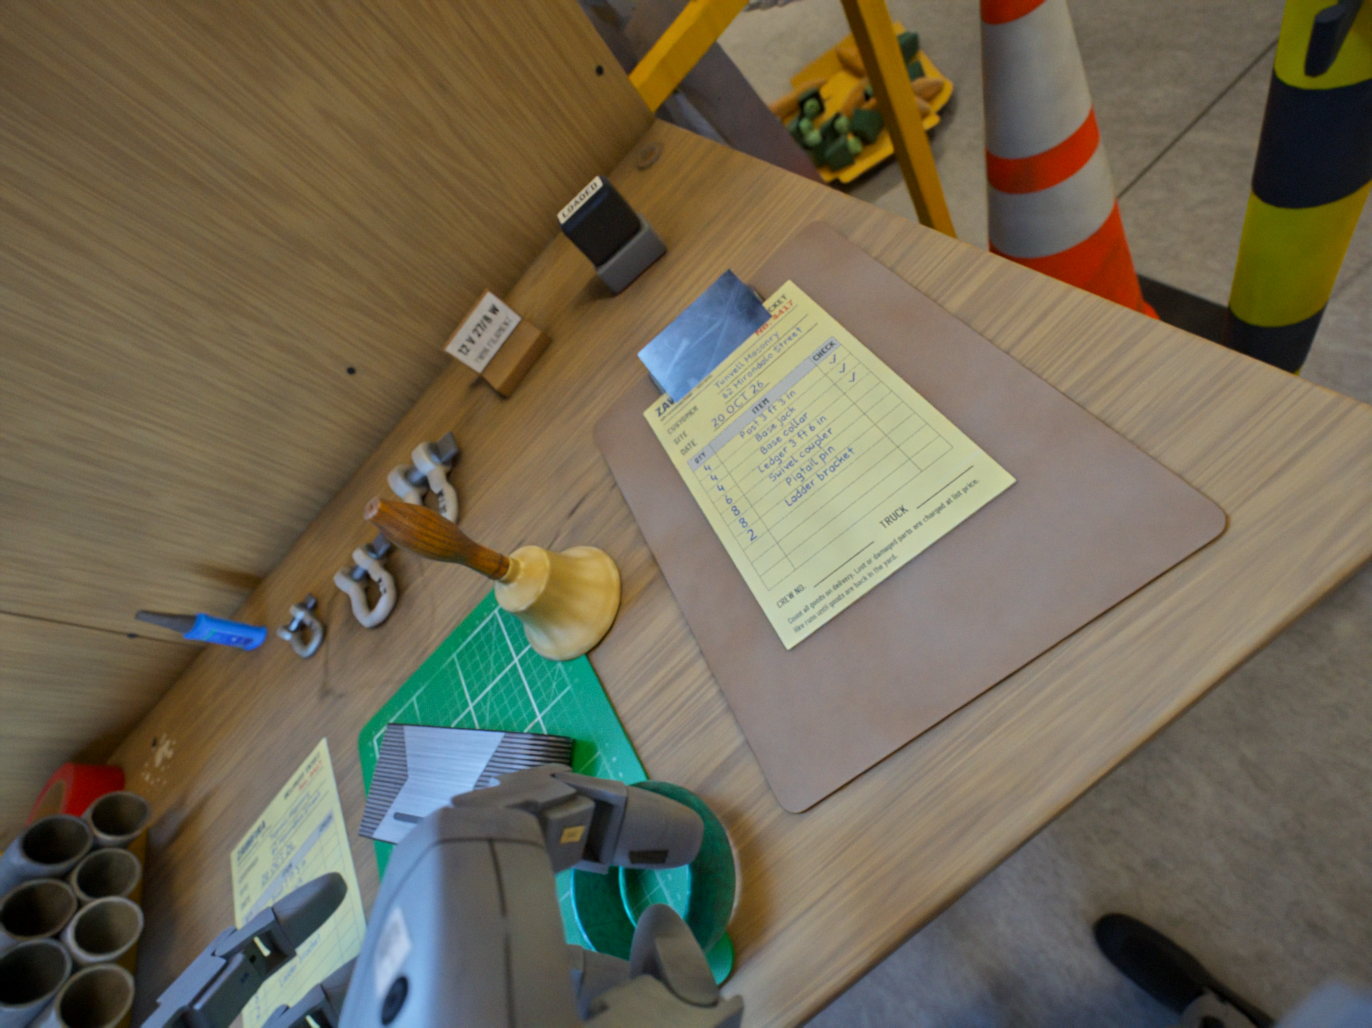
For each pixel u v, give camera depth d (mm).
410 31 503
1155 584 254
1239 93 1201
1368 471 231
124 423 571
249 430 627
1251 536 243
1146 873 857
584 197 488
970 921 943
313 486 695
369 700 522
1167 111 1269
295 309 582
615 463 460
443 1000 115
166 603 695
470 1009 115
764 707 323
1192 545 250
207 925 526
